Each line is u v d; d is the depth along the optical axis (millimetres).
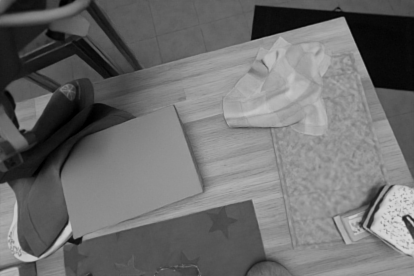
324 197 370
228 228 374
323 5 1439
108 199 311
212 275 363
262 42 434
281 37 433
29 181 388
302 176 378
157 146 320
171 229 381
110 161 321
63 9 154
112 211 307
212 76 429
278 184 382
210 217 380
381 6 1408
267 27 1438
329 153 382
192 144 407
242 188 386
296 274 355
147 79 438
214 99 420
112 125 353
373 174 371
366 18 1399
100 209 309
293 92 401
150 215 389
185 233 378
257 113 403
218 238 373
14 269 355
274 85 385
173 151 317
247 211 377
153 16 1518
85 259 382
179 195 305
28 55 434
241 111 405
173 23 1497
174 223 382
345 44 421
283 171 382
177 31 1483
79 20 208
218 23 1471
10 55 170
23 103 448
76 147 329
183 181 308
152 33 1494
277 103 401
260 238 368
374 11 1405
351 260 353
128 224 389
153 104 427
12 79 178
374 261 350
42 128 314
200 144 406
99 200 312
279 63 385
